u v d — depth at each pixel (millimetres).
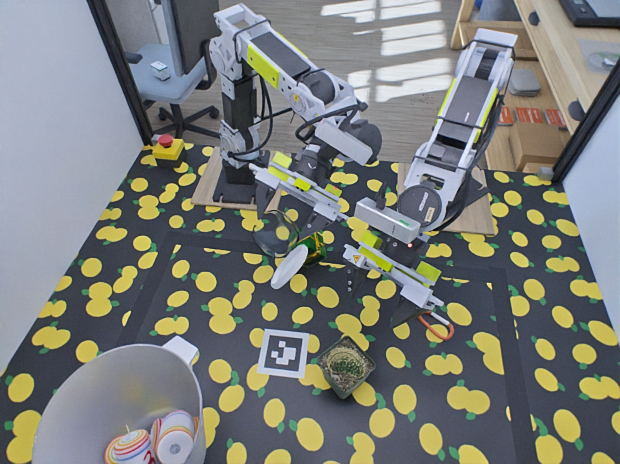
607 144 951
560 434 738
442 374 808
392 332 866
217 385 804
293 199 1117
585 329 862
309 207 1097
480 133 678
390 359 829
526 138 1941
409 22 3373
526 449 723
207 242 1029
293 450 729
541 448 724
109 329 885
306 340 858
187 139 2473
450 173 631
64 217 957
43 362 842
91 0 956
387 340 855
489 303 904
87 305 923
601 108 964
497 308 896
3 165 779
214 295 932
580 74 1184
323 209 733
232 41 757
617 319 853
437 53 3048
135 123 1211
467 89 694
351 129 692
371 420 757
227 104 918
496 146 2063
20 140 812
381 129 2494
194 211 1097
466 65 703
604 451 720
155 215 1091
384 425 752
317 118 633
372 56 3044
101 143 1064
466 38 2770
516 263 969
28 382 817
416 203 597
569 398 776
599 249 936
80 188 1002
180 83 2018
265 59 726
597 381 795
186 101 2728
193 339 866
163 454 583
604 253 917
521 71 2411
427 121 2533
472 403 773
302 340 858
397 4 3592
